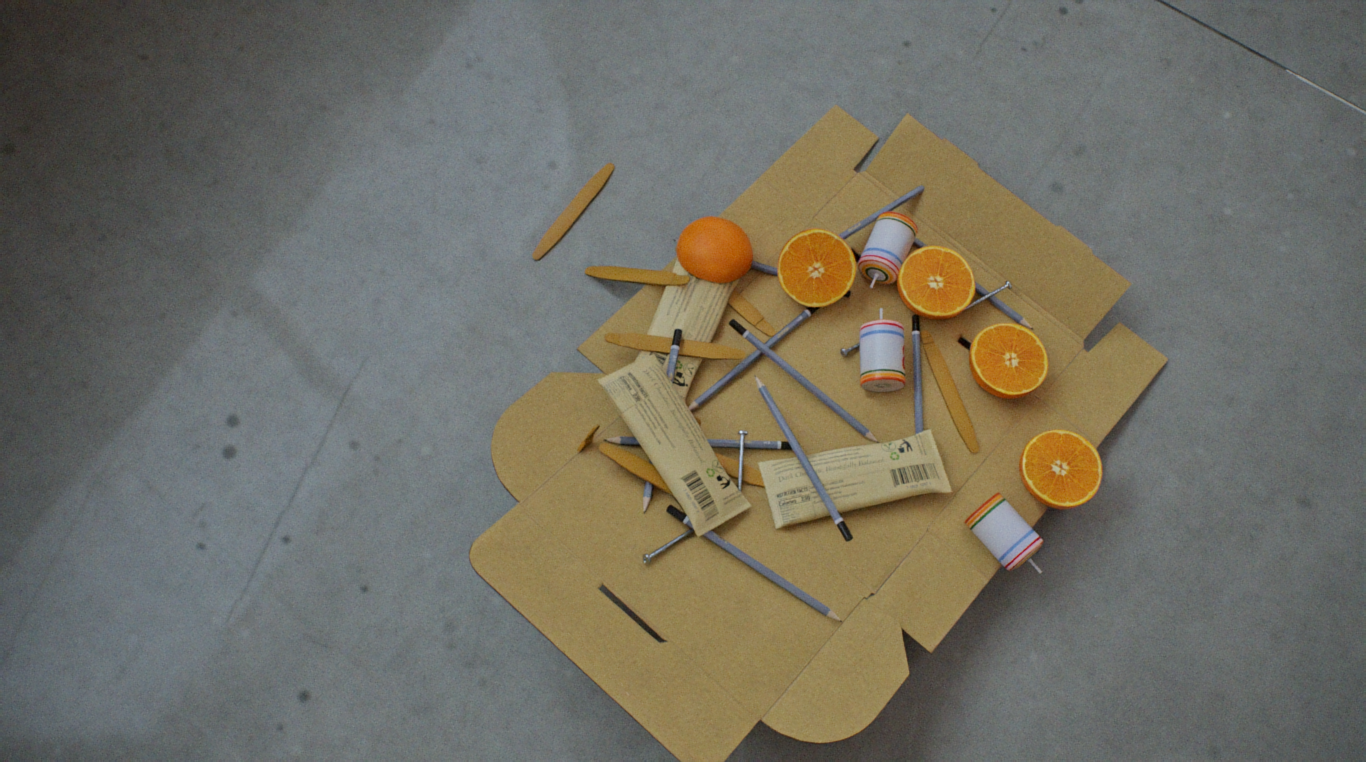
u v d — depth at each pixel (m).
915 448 1.112
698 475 1.065
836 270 1.149
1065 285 1.181
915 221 1.222
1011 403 1.158
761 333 1.163
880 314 1.151
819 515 1.085
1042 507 1.120
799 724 0.992
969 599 1.081
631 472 1.067
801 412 1.136
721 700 0.993
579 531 1.042
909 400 1.150
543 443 1.076
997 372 1.134
